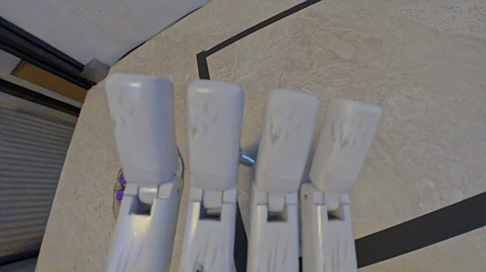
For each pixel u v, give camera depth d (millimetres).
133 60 310
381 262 88
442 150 98
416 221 89
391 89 125
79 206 193
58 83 504
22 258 398
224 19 252
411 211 92
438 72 118
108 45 312
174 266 125
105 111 266
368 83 134
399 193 98
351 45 155
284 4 218
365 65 141
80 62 309
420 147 104
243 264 110
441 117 106
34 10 220
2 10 202
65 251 171
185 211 142
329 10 185
